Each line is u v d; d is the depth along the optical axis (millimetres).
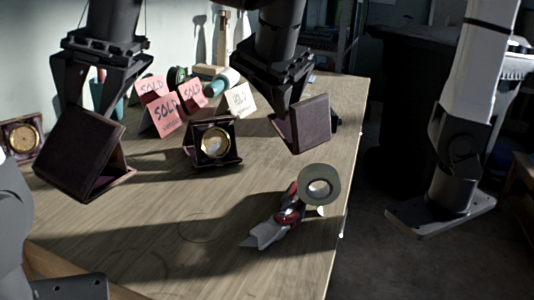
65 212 400
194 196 461
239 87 773
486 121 369
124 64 321
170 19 965
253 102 819
